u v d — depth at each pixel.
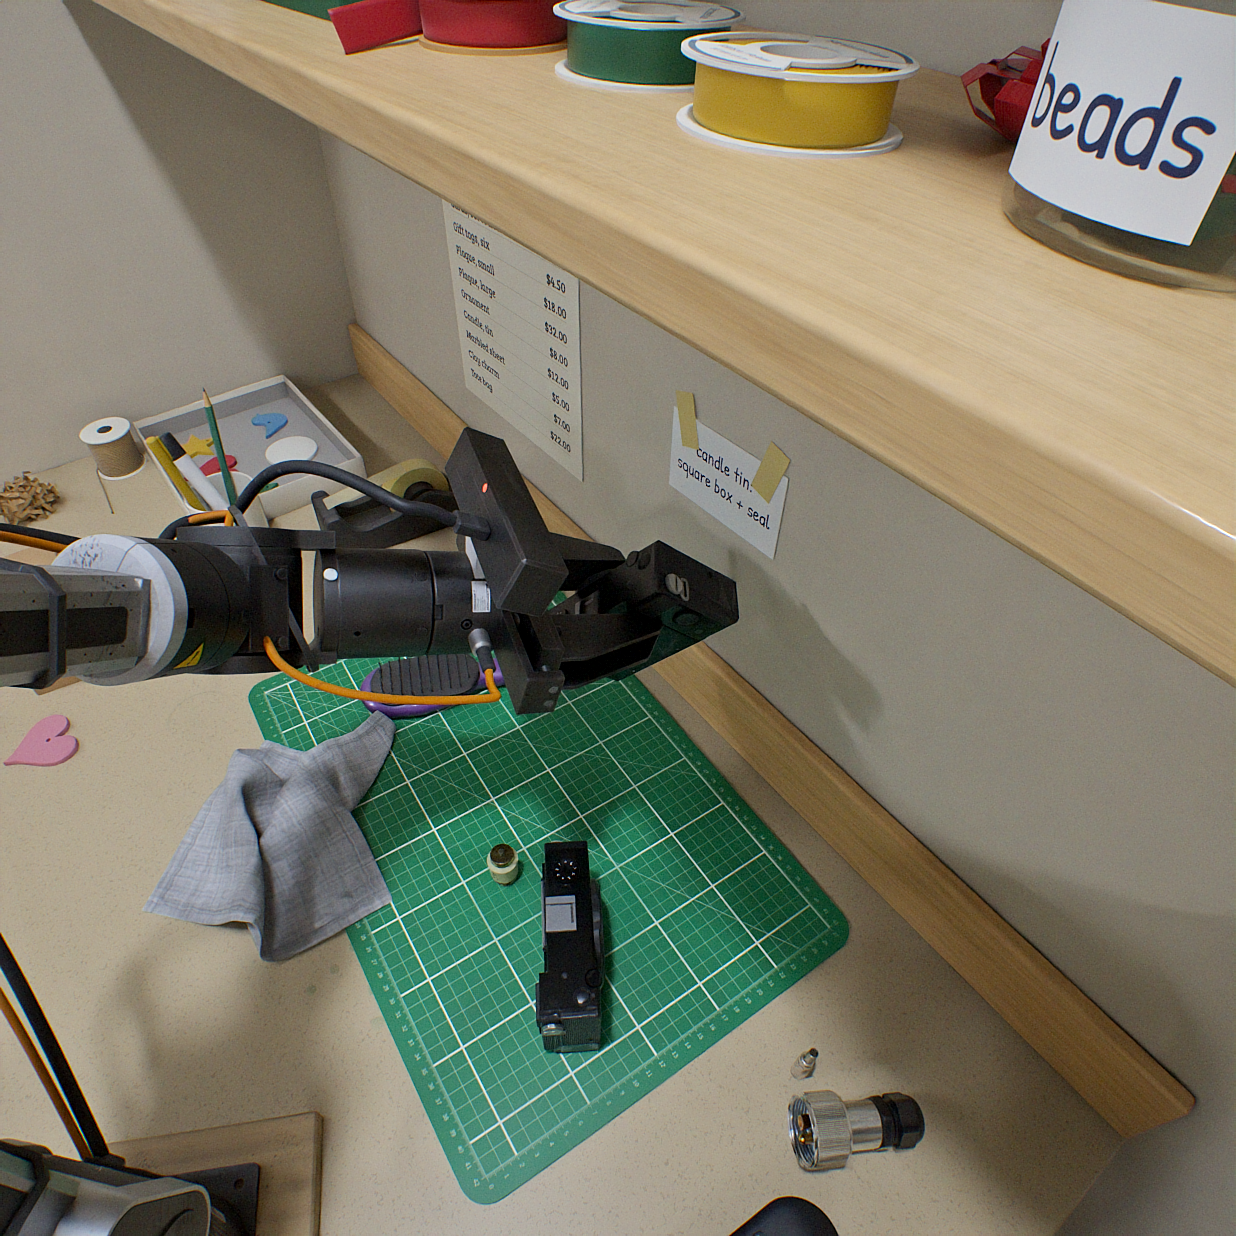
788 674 0.563
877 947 0.534
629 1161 0.442
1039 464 0.110
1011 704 0.408
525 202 0.189
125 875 0.552
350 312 1.010
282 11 0.361
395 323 0.909
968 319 0.133
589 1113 0.456
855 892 0.562
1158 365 0.124
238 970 0.509
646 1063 0.477
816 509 0.468
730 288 0.145
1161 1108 0.415
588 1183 0.433
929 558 0.413
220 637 0.321
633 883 0.560
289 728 0.645
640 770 0.628
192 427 0.952
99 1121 0.443
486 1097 0.461
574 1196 0.429
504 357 0.715
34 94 0.690
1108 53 0.134
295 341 0.989
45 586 0.234
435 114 0.221
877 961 0.527
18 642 0.224
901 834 0.519
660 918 0.542
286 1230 0.400
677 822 0.596
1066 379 0.119
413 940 0.526
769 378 0.147
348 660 0.699
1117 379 0.120
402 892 0.550
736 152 0.201
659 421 0.562
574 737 0.648
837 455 0.436
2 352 0.798
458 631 0.408
